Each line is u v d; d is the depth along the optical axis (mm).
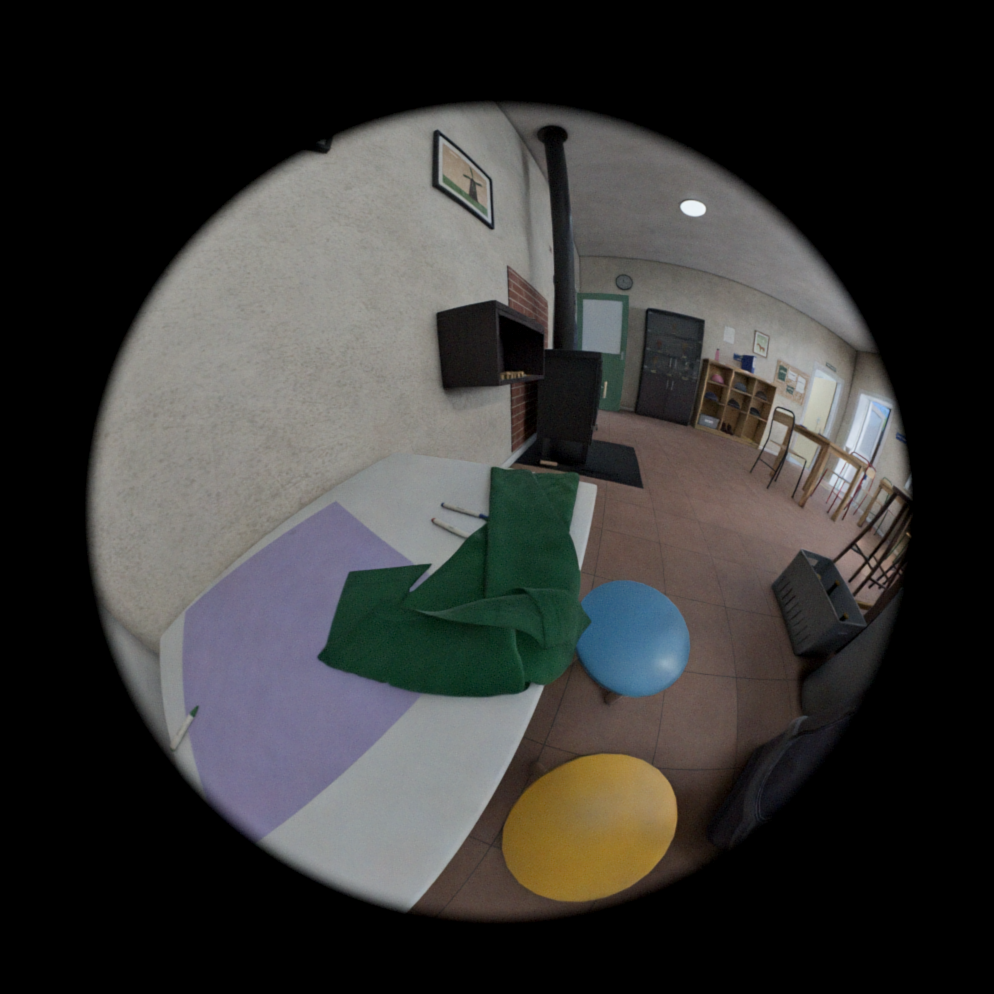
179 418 126
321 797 53
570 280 1018
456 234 483
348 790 67
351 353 423
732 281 1289
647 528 1001
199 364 127
